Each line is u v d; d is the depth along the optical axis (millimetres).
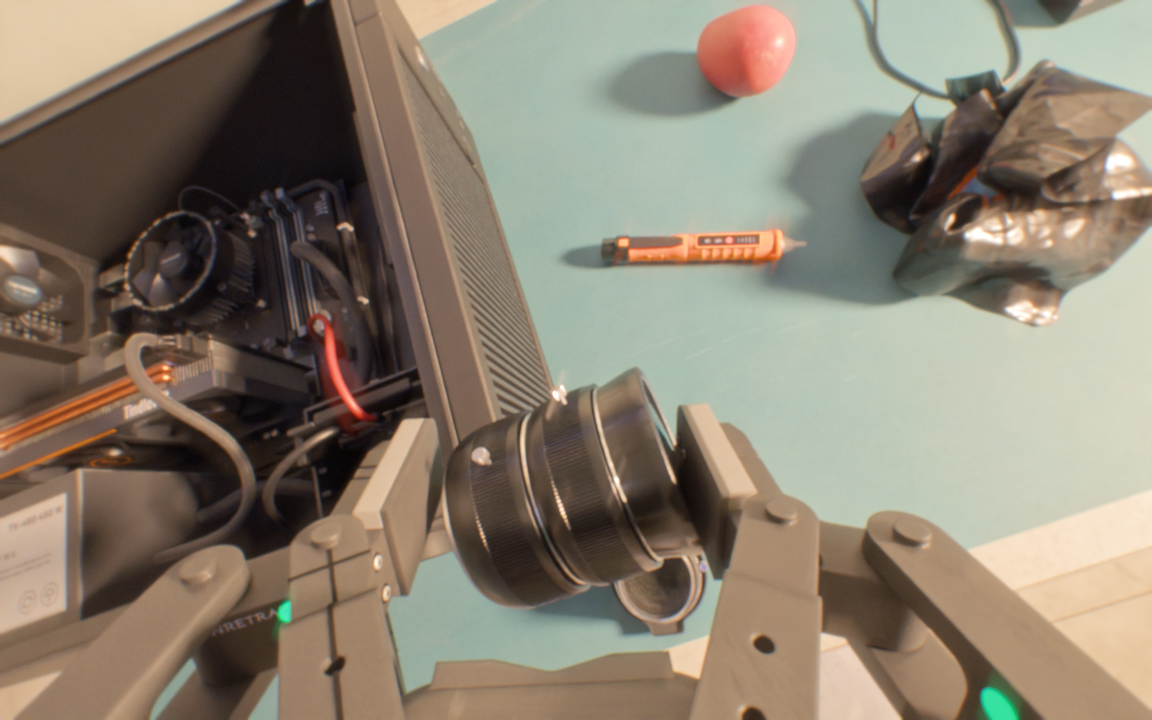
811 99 429
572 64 492
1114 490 316
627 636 354
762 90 413
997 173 312
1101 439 325
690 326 401
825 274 389
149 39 502
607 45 489
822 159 413
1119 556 310
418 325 243
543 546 107
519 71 504
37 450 333
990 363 349
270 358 379
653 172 443
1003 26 409
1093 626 955
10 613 269
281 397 369
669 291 412
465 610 382
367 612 66
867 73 424
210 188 457
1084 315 344
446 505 115
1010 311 353
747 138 432
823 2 450
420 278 246
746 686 54
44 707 61
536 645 365
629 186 445
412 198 259
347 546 84
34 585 270
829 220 399
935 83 409
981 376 348
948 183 362
